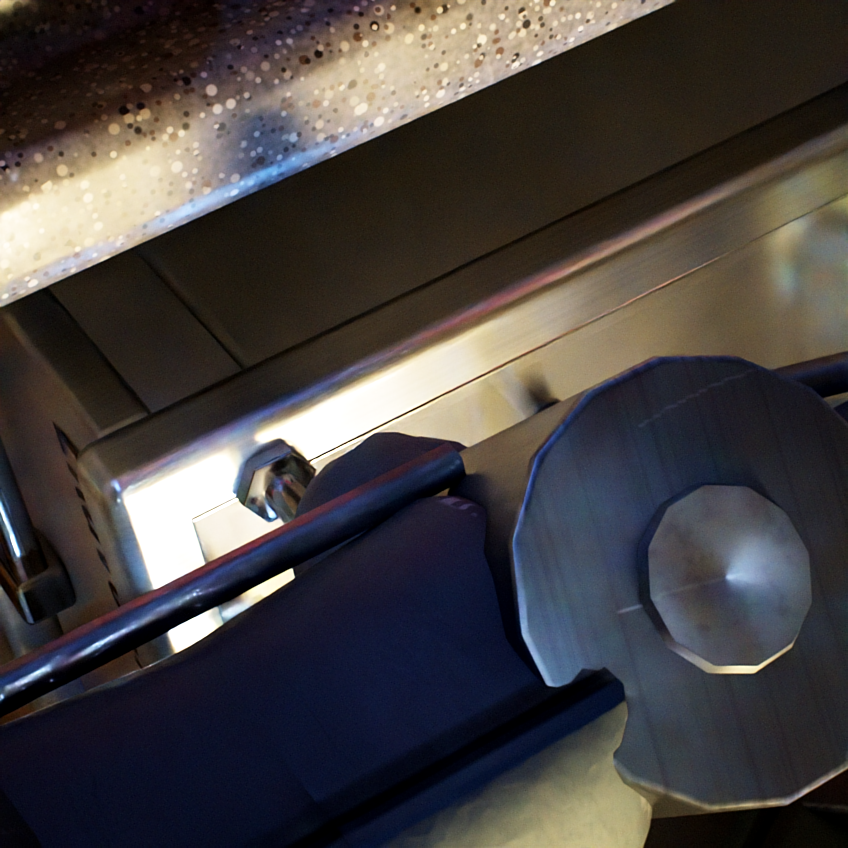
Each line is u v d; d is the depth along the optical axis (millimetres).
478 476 106
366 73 425
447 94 437
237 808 94
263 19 421
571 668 98
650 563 100
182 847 92
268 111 418
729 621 101
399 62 427
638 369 102
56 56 422
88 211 410
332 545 105
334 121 427
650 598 100
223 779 94
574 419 100
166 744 95
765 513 102
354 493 106
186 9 428
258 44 416
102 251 416
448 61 433
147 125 409
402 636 99
